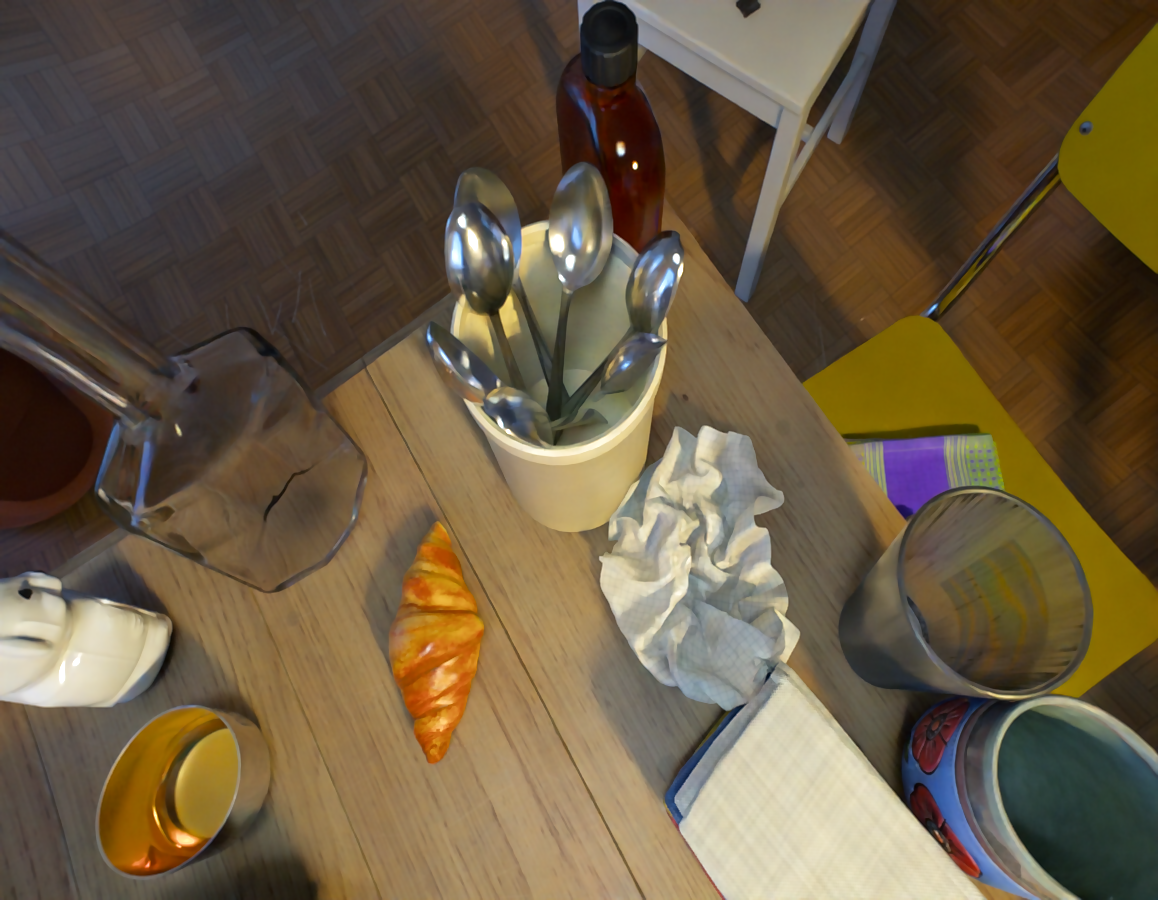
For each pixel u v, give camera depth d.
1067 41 1.544
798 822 0.370
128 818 0.430
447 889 0.438
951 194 1.457
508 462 0.407
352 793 0.456
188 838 0.448
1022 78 1.528
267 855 0.448
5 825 0.463
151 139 1.564
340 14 1.656
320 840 0.449
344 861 0.445
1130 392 1.319
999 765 0.432
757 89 1.006
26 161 1.544
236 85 1.603
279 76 1.609
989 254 0.792
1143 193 0.651
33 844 0.458
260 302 1.442
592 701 0.467
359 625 0.487
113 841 0.415
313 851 0.447
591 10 0.359
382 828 0.450
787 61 0.999
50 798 0.465
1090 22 1.552
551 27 1.626
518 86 1.581
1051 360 1.343
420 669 0.440
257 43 1.636
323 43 1.633
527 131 1.545
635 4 1.042
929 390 0.848
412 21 1.644
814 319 1.387
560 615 0.484
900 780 0.448
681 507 0.492
